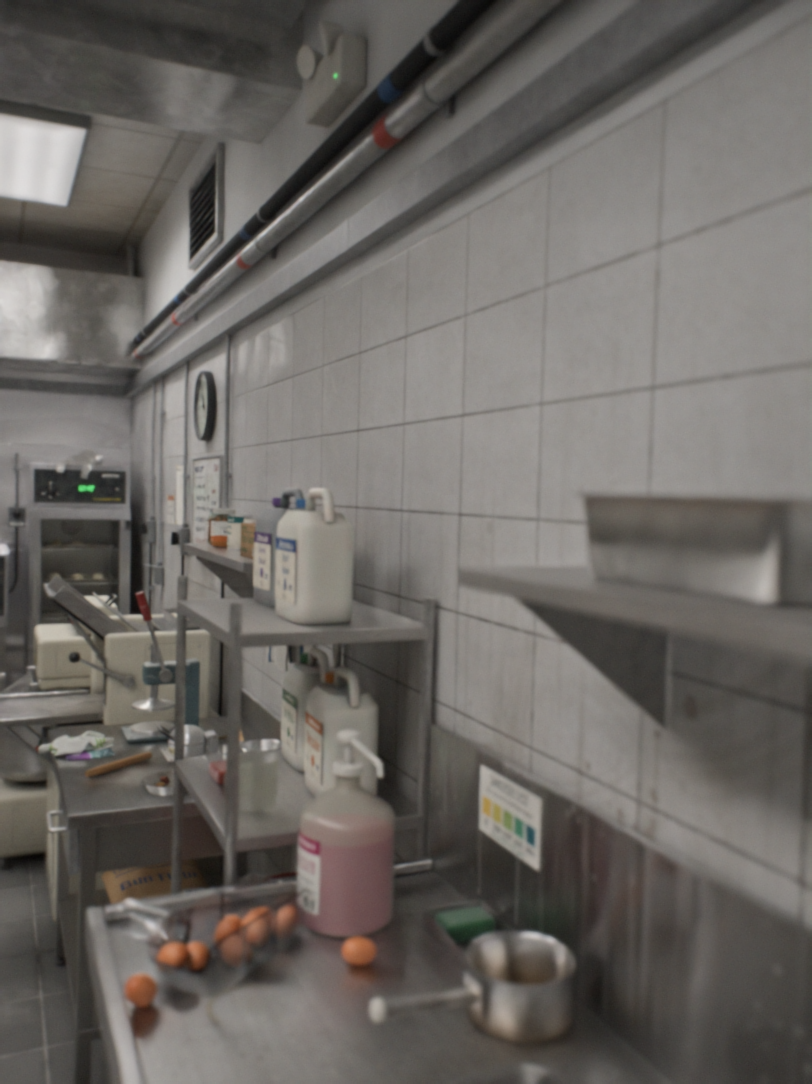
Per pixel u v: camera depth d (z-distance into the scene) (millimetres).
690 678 1281
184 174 4707
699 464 1266
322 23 2399
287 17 2718
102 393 6429
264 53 2861
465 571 1226
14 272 5682
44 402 6335
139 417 6151
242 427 3604
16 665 6347
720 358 1232
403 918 1743
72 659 3350
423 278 2085
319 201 2598
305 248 2880
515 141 1640
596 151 1490
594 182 1494
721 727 1227
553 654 1592
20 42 2668
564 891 1517
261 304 3159
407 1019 1415
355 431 2474
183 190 4733
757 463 1171
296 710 2300
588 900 1456
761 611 822
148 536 5478
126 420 6549
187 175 4635
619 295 1431
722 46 1237
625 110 1423
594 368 1489
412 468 2134
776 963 1112
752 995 1147
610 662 1274
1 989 3112
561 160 1581
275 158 3189
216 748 2976
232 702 1830
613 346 1444
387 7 2286
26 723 3394
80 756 2932
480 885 1776
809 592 871
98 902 3227
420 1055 1327
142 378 5683
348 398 2524
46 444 6353
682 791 1295
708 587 925
